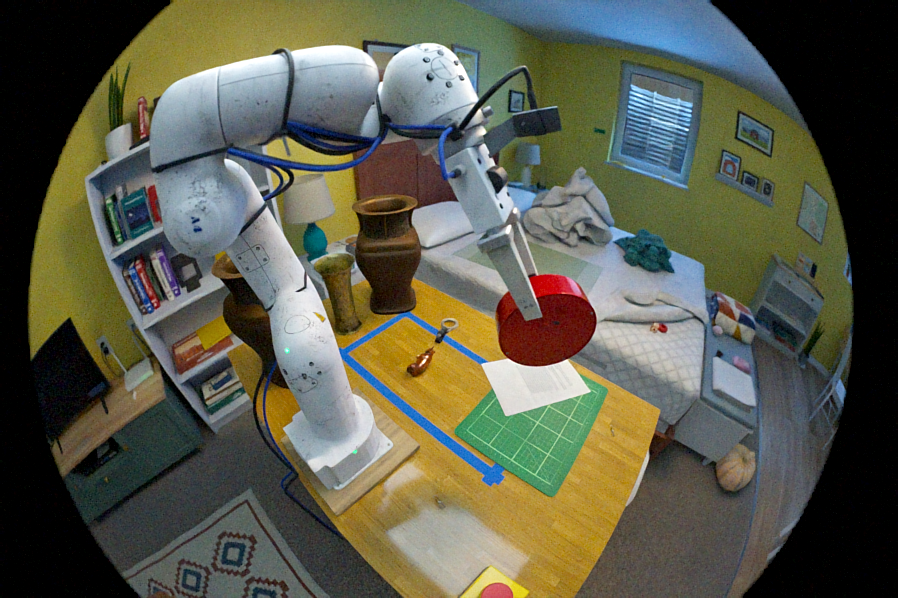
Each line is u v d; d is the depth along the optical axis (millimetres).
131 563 533
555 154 3126
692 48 1130
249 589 746
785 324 1844
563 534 379
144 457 898
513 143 2873
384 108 268
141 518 806
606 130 2583
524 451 504
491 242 280
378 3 1181
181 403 1166
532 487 451
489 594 264
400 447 502
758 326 1976
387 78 231
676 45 1248
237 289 467
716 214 2152
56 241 499
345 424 412
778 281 1653
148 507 880
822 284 1293
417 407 586
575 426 540
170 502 959
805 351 1554
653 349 1074
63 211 490
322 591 817
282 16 890
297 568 879
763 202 1672
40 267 417
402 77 219
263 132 189
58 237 506
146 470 906
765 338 1941
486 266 1590
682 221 2467
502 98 2418
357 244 702
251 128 178
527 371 658
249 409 1512
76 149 415
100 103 410
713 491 1026
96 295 808
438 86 221
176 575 648
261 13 800
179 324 1240
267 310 372
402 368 668
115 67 346
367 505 425
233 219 208
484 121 247
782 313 1711
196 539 851
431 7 1418
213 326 1340
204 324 1363
